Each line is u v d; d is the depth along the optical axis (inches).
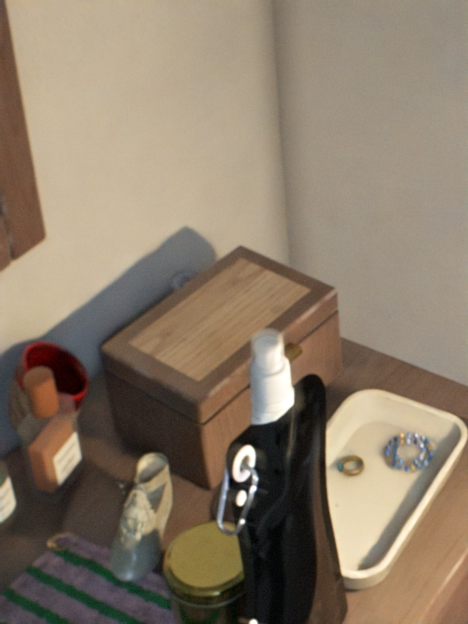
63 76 42.06
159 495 41.91
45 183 42.67
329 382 46.99
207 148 50.85
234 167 52.97
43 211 42.96
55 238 43.90
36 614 37.71
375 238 55.57
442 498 42.29
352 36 50.86
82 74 42.90
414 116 51.20
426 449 43.75
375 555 39.80
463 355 56.18
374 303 57.53
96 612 37.85
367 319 58.26
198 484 42.63
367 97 51.99
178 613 36.93
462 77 49.05
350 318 58.82
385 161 53.16
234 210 53.84
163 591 38.58
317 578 34.99
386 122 52.11
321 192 55.94
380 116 52.12
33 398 39.91
